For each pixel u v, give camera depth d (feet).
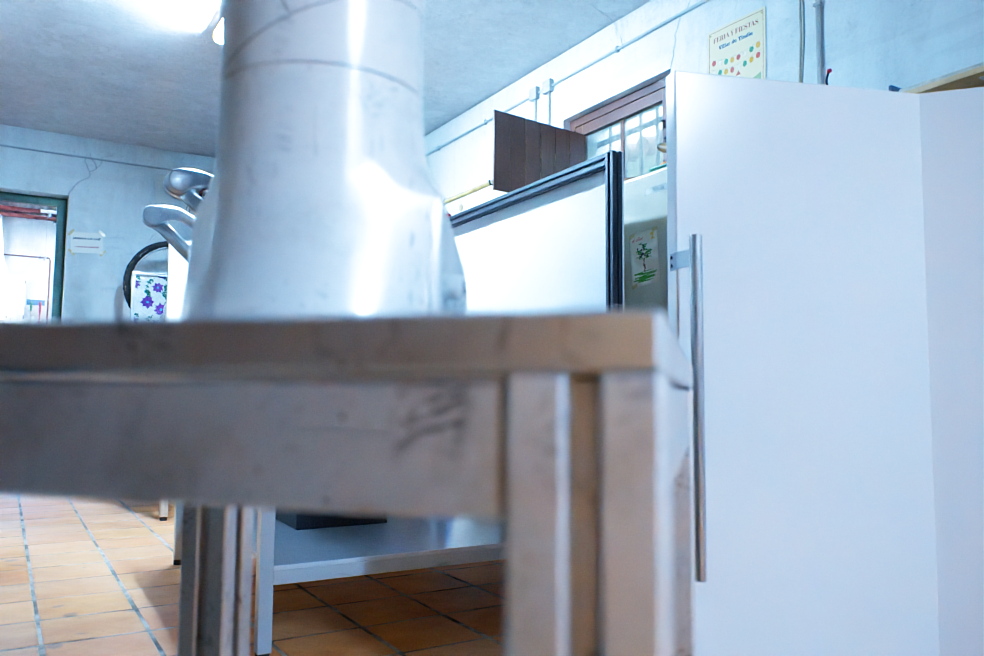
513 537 0.654
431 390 0.690
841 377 4.188
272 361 0.726
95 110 17.069
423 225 1.318
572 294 9.206
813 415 4.138
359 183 1.280
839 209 4.264
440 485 0.681
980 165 4.322
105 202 19.013
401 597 8.420
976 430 4.230
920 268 4.337
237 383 0.743
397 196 1.306
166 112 17.153
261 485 0.727
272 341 0.728
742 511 4.017
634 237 9.165
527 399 0.660
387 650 6.683
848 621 4.088
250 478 0.730
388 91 1.335
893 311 4.283
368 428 0.703
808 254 4.205
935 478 4.277
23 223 28.528
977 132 4.339
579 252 9.126
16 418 0.806
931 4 8.368
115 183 19.155
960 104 4.378
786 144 4.230
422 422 0.690
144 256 18.354
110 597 8.331
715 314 4.071
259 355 0.730
